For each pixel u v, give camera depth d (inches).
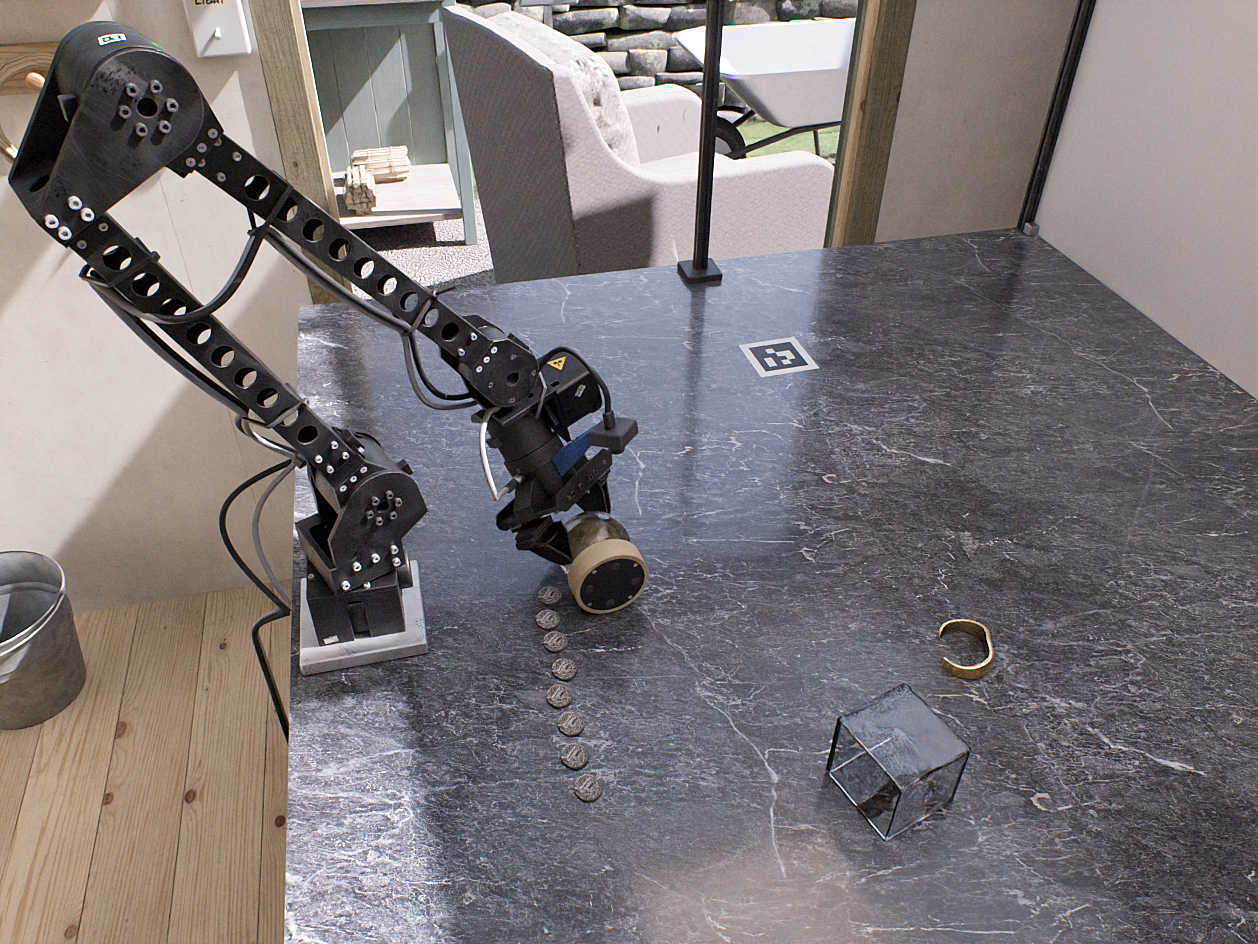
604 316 59.15
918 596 40.94
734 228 102.93
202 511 80.66
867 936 29.71
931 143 76.73
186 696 77.02
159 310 27.64
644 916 30.15
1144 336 57.74
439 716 35.98
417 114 146.43
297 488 46.20
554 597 40.57
